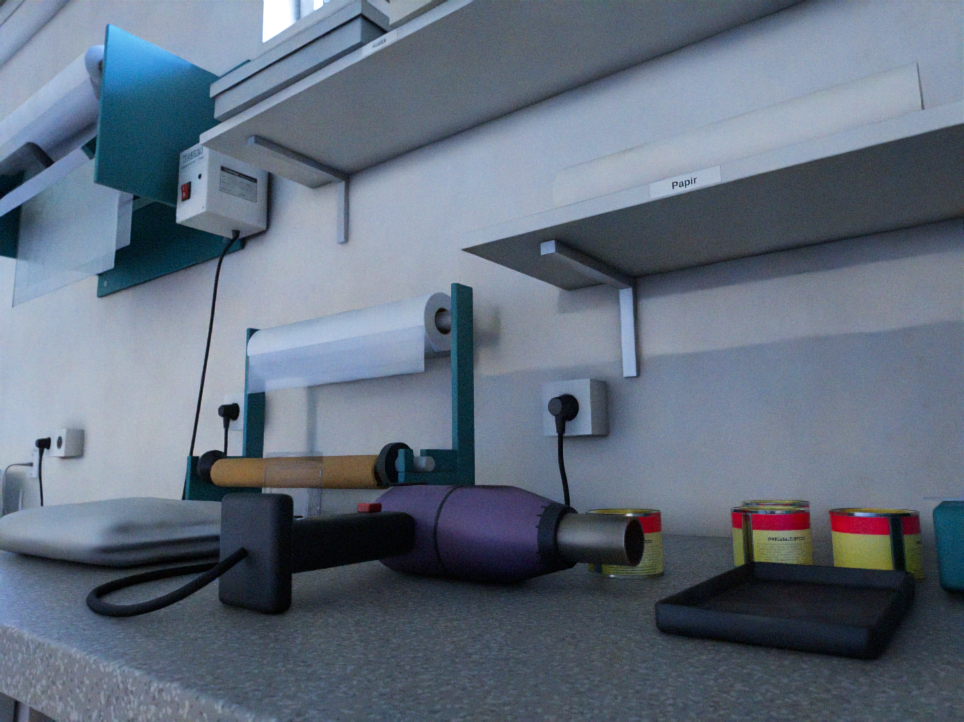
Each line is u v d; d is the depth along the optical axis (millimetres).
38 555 702
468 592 502
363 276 1306
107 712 325
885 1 804
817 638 326
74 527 652
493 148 1145
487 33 918
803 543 558
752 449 842
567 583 533
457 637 371
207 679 302
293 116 1129
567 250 810
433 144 1231
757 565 521
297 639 371
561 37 929
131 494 1754
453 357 992
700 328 898
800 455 808
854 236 791
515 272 1090
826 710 253
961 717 243
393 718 253
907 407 748
